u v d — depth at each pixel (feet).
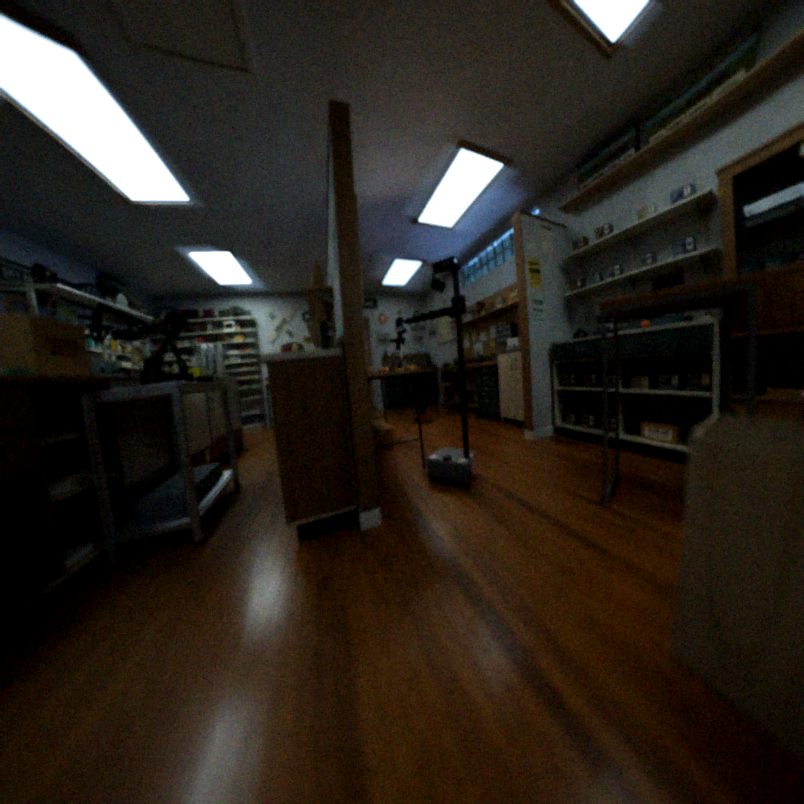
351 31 3.852
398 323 6.208
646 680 1.622
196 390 4.506
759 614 1.279
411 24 3.847
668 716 1.408
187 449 3.939
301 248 11.522
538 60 4.491
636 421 6.658
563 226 8.346
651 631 1.950
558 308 8.342
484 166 7.649
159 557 3.635
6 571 2.263
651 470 4.851
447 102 5.465
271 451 10.022
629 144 5.773
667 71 4.508
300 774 1.387
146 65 3.690
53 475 3.340
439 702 1.768
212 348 10.155
